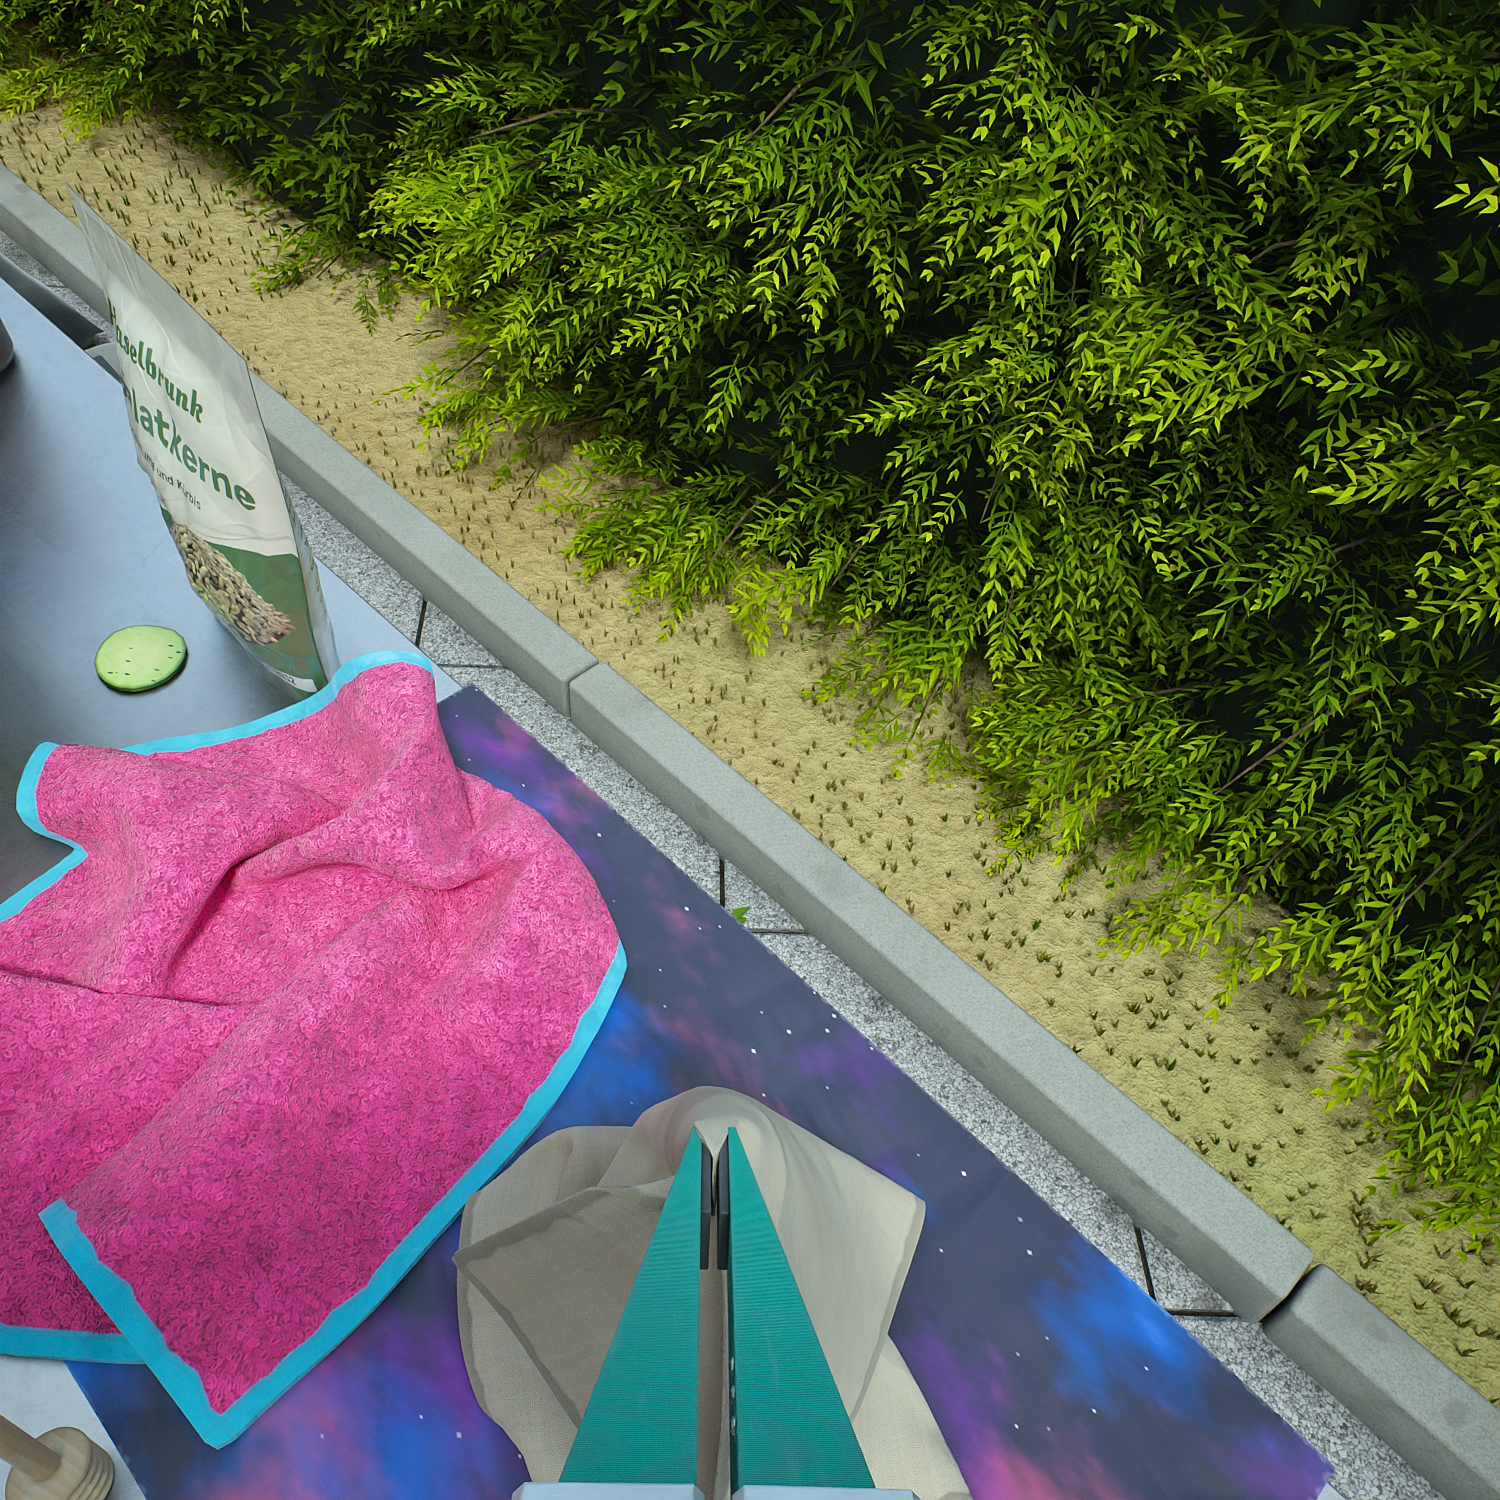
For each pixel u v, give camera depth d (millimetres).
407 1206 471
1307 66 1114
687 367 1716
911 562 1569
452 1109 494
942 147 1349
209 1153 450
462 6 1743
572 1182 469
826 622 1819
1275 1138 1376
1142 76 1195
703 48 1481
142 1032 489
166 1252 436
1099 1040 1433
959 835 1597
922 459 1359
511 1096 499
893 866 1562
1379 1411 1185
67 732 604
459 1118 492
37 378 762
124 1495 420
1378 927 1246
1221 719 1485
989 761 1519
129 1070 483
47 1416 432
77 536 684
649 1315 219
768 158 1322
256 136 2355
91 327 2051
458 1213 472
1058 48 1222
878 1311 430
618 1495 176
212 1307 439
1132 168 1118
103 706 614
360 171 2166
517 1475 425
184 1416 432
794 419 1623
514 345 1898
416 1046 508
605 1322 326
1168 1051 1430
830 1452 190
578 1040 513
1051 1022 1443
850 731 1694
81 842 548
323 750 594
